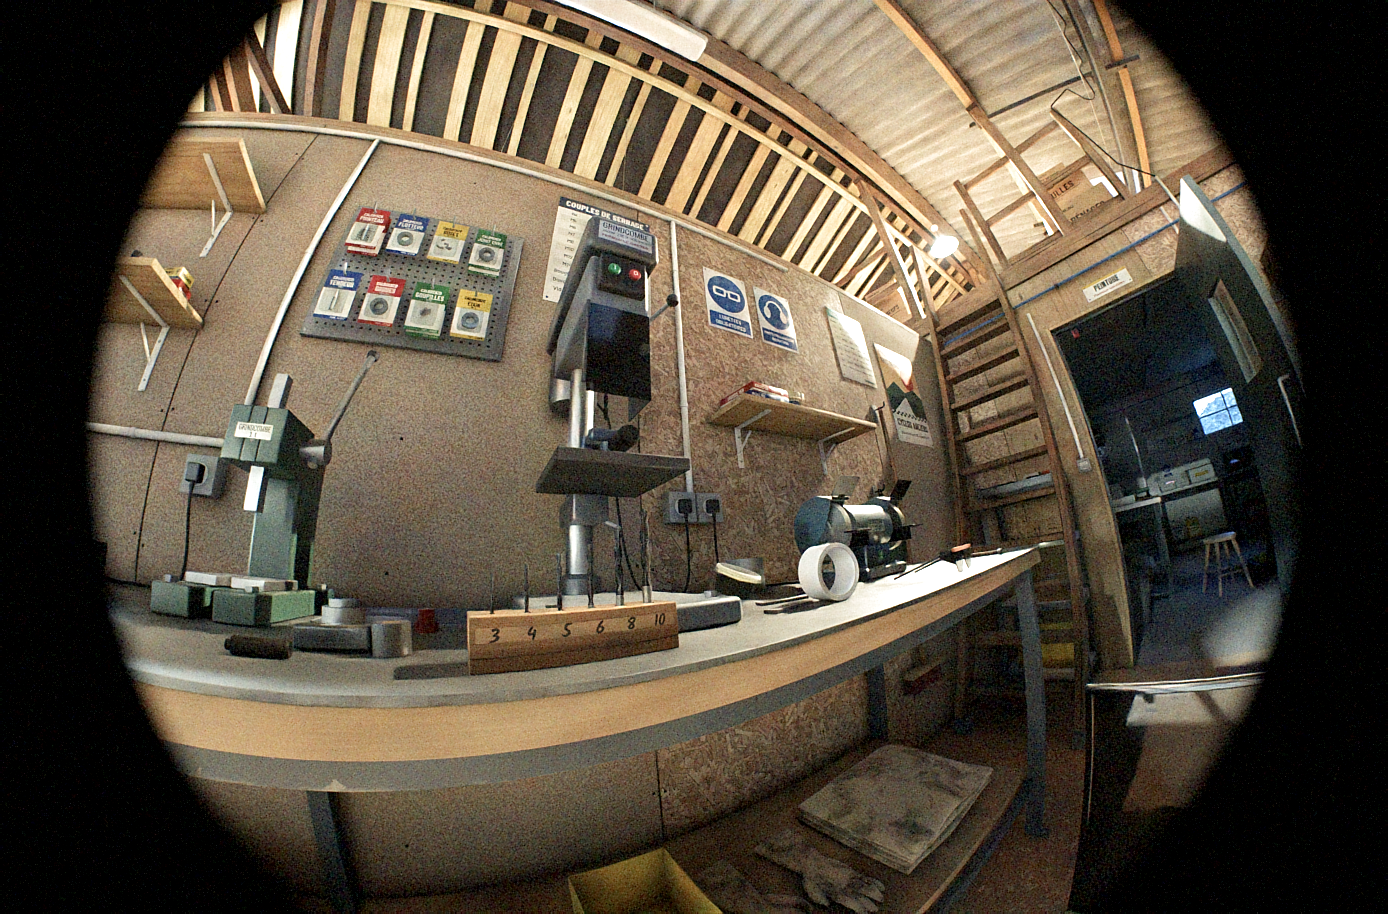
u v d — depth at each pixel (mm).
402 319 794
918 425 2017
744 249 1605
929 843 542
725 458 1208
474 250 890
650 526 1006
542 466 904
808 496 1355
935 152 3013
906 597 480
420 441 766
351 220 765
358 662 231
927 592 488
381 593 636
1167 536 3414
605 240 643
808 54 2260
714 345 1338
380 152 863
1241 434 2574
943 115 2554
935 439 2099
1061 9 1150
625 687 254
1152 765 319
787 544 1235
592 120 2708
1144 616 1672
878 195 3680
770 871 586
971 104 2168
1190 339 2475
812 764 1019
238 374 558
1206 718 267
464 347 864
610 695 247
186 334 486
